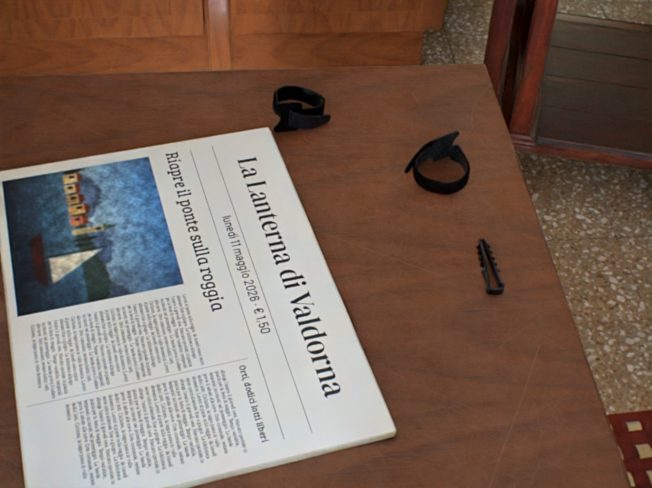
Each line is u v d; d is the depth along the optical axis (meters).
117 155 0.757
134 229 0.700
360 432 0.585
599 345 1.644
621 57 1.965
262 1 1.986
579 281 1.746
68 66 2.118
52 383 0.604
